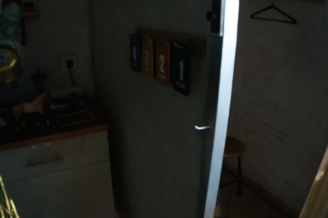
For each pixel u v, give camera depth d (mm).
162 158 925
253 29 1839
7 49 588
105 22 1236
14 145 988
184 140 770
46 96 1111
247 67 1976
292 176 1745
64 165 1155
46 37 1368
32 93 1438
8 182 1043
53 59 1433
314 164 1563
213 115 615
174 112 794
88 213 1314
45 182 1135
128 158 1265
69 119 1197
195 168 742
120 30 1074
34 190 1119
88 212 1312
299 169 1682
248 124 2079
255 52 1872
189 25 647
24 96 1419
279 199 1881
